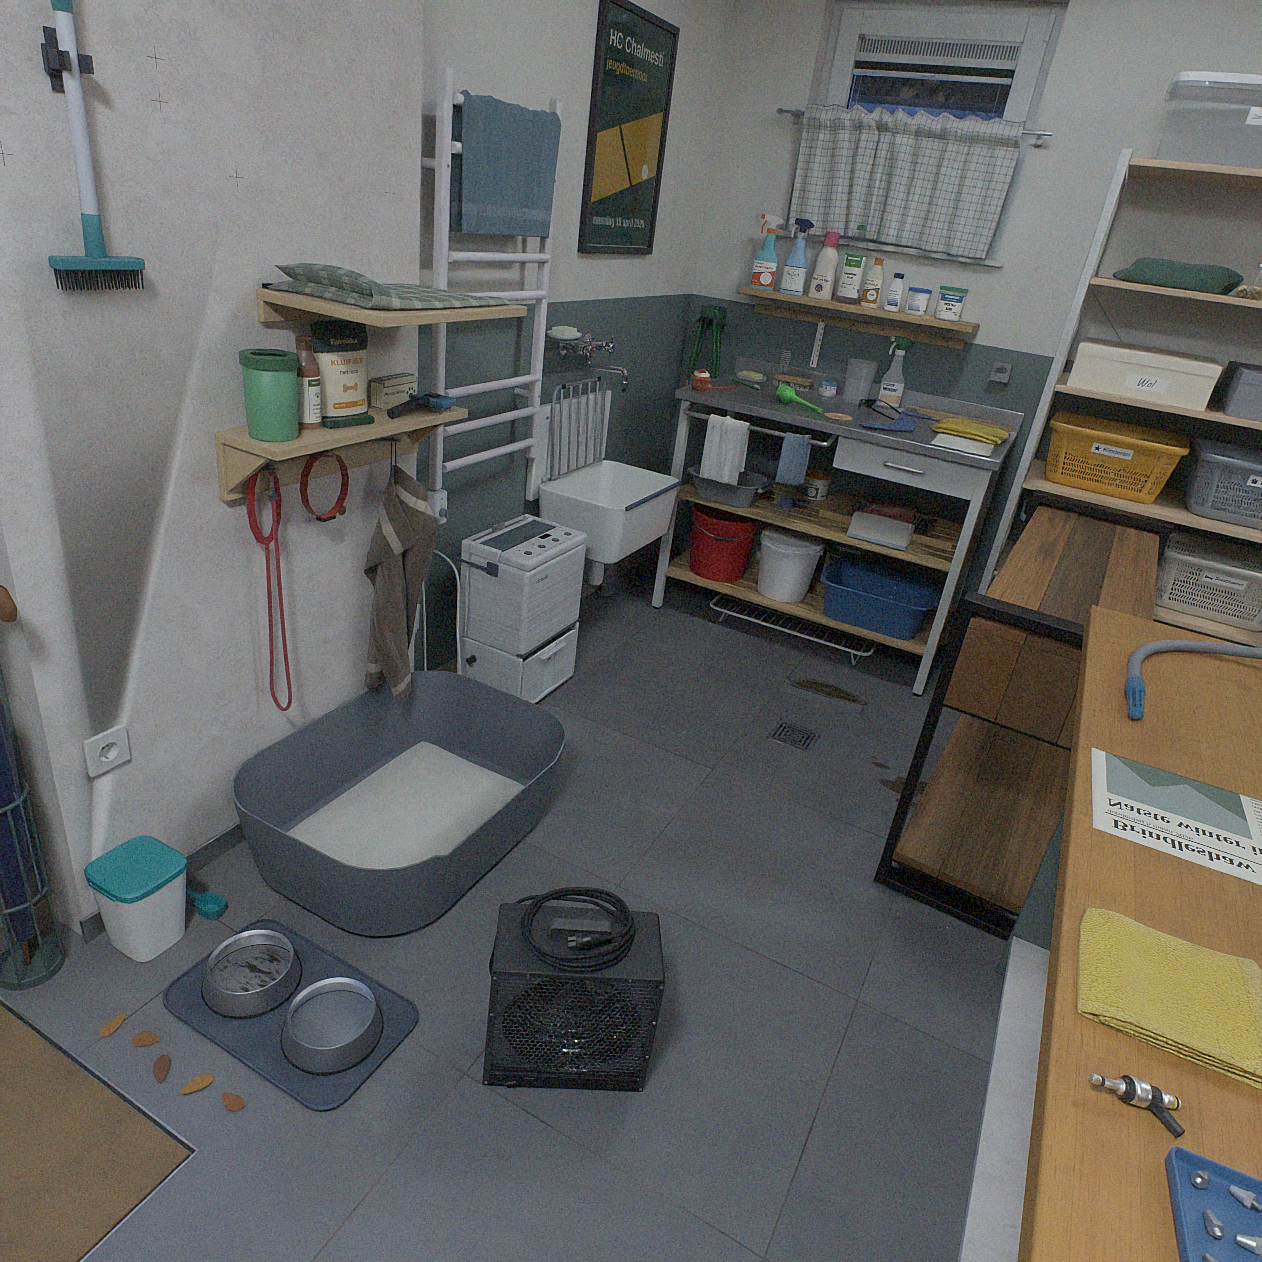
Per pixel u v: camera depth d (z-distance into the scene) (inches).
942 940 81.98
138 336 58.83
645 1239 55.17
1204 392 102.02
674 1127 62.11
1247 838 41.19
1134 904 35.96
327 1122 59.40
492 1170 57.86
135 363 59.22
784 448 117.97
